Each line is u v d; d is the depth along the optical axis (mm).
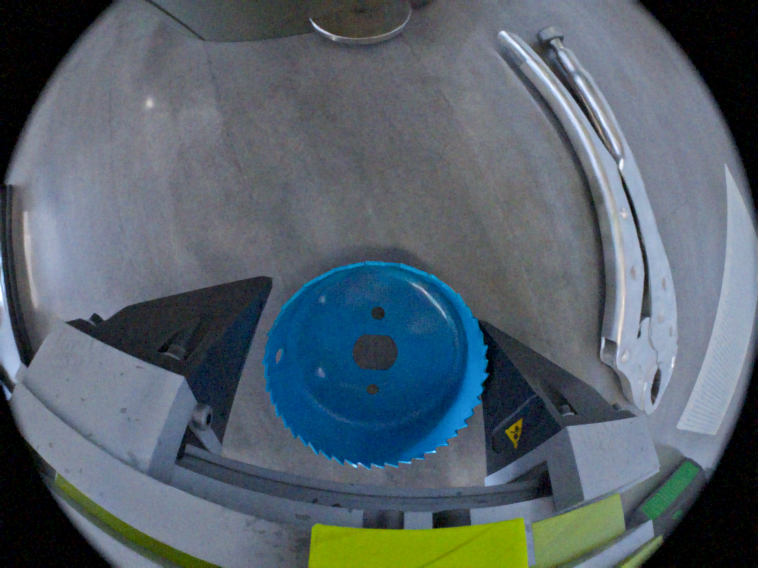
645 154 117
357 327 122
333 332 122
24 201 111
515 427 75
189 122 114
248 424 127
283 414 98
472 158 118
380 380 124
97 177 114
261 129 116
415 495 52
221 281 121
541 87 107
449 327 123
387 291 121
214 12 76
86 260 119
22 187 110
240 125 115
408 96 115
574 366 127
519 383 79
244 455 129
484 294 123
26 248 115
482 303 123
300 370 123
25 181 109
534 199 120
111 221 117
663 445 138
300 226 120
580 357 127
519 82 114
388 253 121
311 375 124
